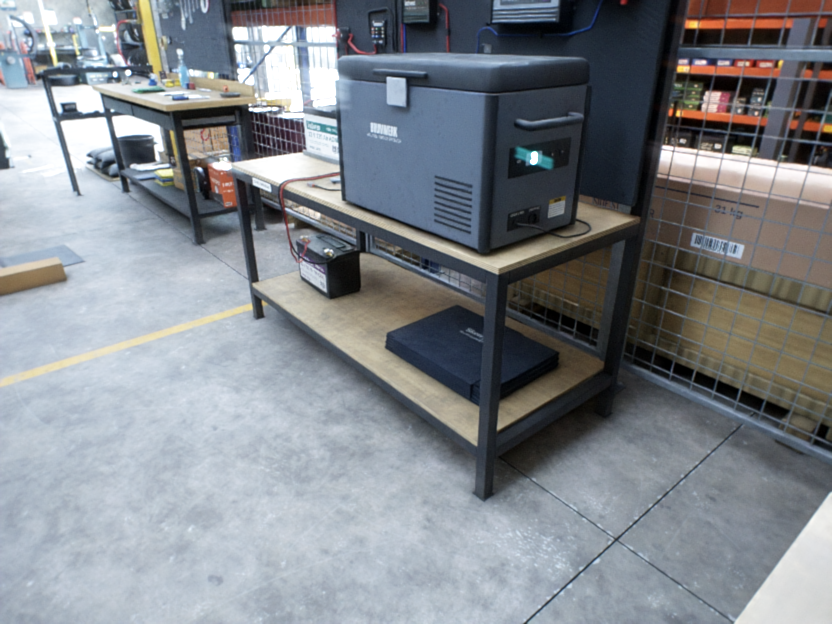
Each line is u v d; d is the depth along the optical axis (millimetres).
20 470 1826
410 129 1486
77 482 1775
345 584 1440
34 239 3889
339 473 1802
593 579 1446
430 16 2020
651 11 1458
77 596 1414
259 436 1971
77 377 2319
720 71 5112
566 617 1353
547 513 1646
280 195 2166
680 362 2183
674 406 2106
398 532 1588
